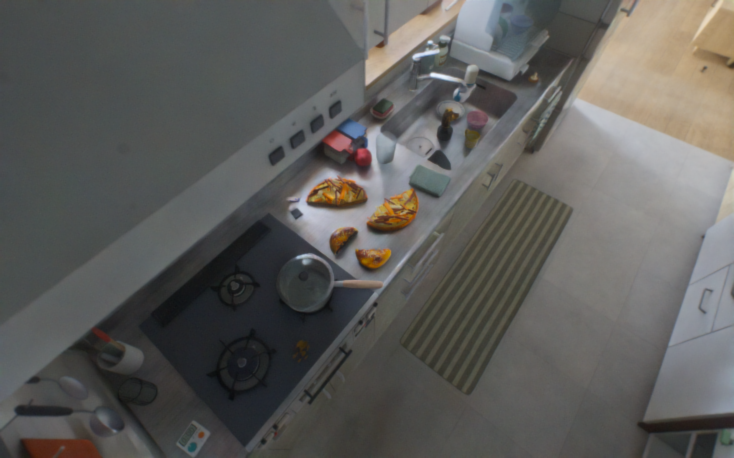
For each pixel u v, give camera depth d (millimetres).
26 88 328
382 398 1831
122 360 1042
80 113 347
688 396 1526
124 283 393
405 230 1391
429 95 1961
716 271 1909
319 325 1180
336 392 1739
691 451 1437
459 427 1758
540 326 2026
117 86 364
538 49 1987
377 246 1353
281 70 454
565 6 1953
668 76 3264
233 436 1018
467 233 2367
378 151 1624
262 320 1191
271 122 443
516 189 2558
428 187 1482
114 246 358
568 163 2696
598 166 2677
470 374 1885
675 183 2582
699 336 1706
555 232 2359
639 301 2101
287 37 462
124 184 361
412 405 1813
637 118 2961
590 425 1757
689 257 2255
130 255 379
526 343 1975
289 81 459
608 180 2603
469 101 2046
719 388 1399
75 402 872
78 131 345
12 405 687
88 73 352
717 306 1717
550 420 1770
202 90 405
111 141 358
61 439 680
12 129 321
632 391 1838
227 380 1086
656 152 2750
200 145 400
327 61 489
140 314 1217
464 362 1918
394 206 1409
